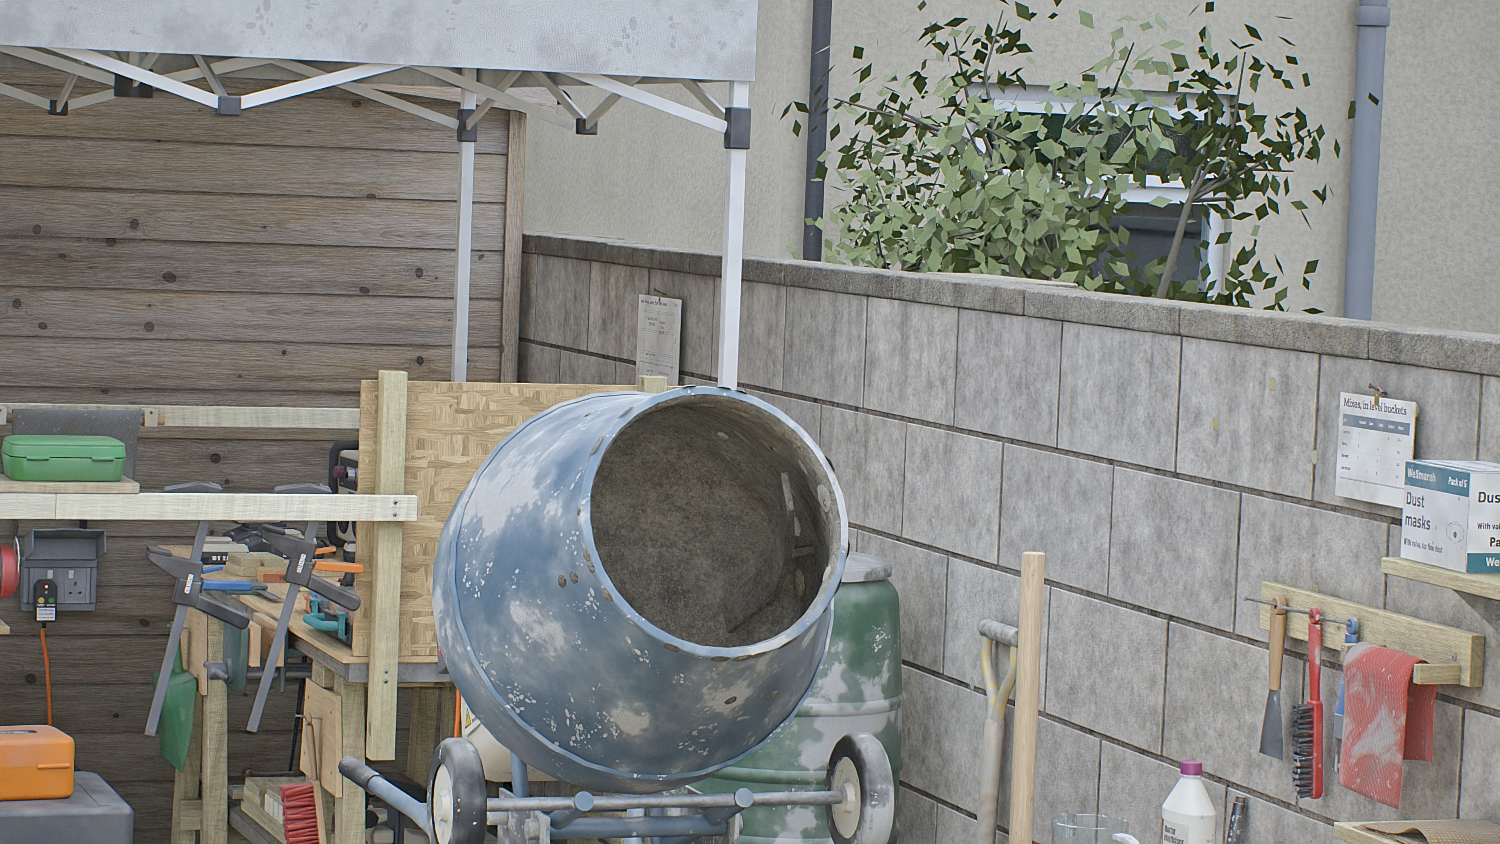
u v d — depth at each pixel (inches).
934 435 263.30
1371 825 187.19
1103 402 236.65
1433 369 197.66
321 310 354.57
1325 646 206.73
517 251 360.20
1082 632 239.19
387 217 356.03
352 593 270.13
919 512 265.76
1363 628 202.59
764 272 296.85
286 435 354.40
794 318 290.90
